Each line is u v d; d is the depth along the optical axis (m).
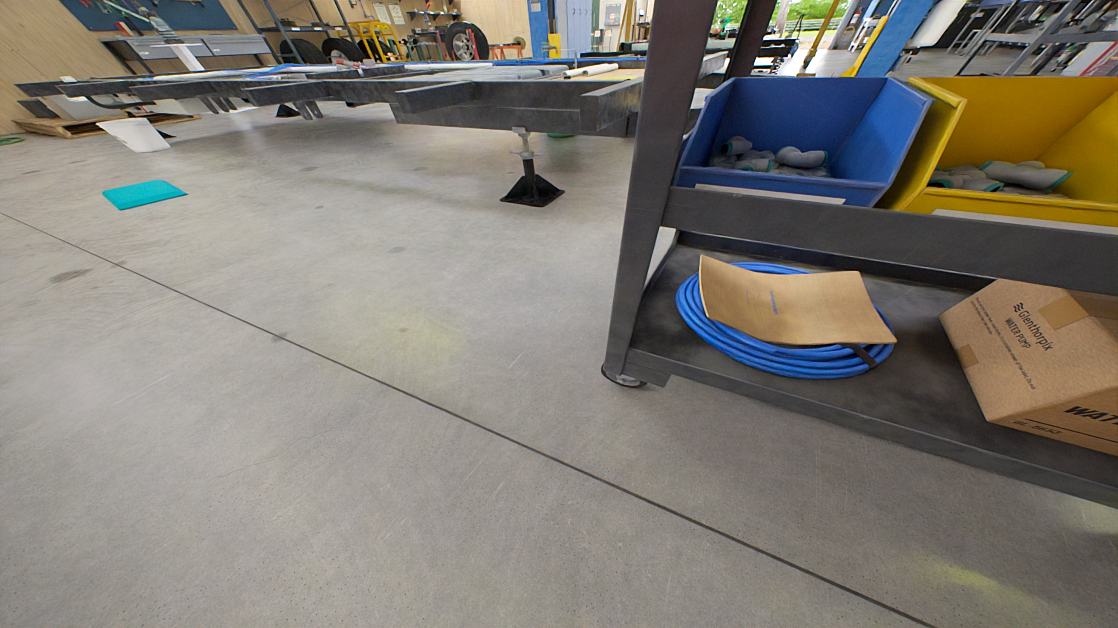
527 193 1.532
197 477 0.579
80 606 0.448
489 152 2.197
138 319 0.935
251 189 1.787
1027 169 0.273
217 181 1.923
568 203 1.471
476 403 0.675
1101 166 0.258
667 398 0.668
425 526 0.507
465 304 0.932
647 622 0.415
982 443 0.403
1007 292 0.472
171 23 4.085
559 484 0.547
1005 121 0.309
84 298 1.028
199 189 1.821
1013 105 0.300
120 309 0.976
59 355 0.833
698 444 0.591
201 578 0.467
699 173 0.270
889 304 0.608
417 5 6.555
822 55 8.060
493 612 0.427
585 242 1.187
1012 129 0.311
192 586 0.460
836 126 0.362
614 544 0.480
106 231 1.423
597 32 7.843
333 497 0.544
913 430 0.381
